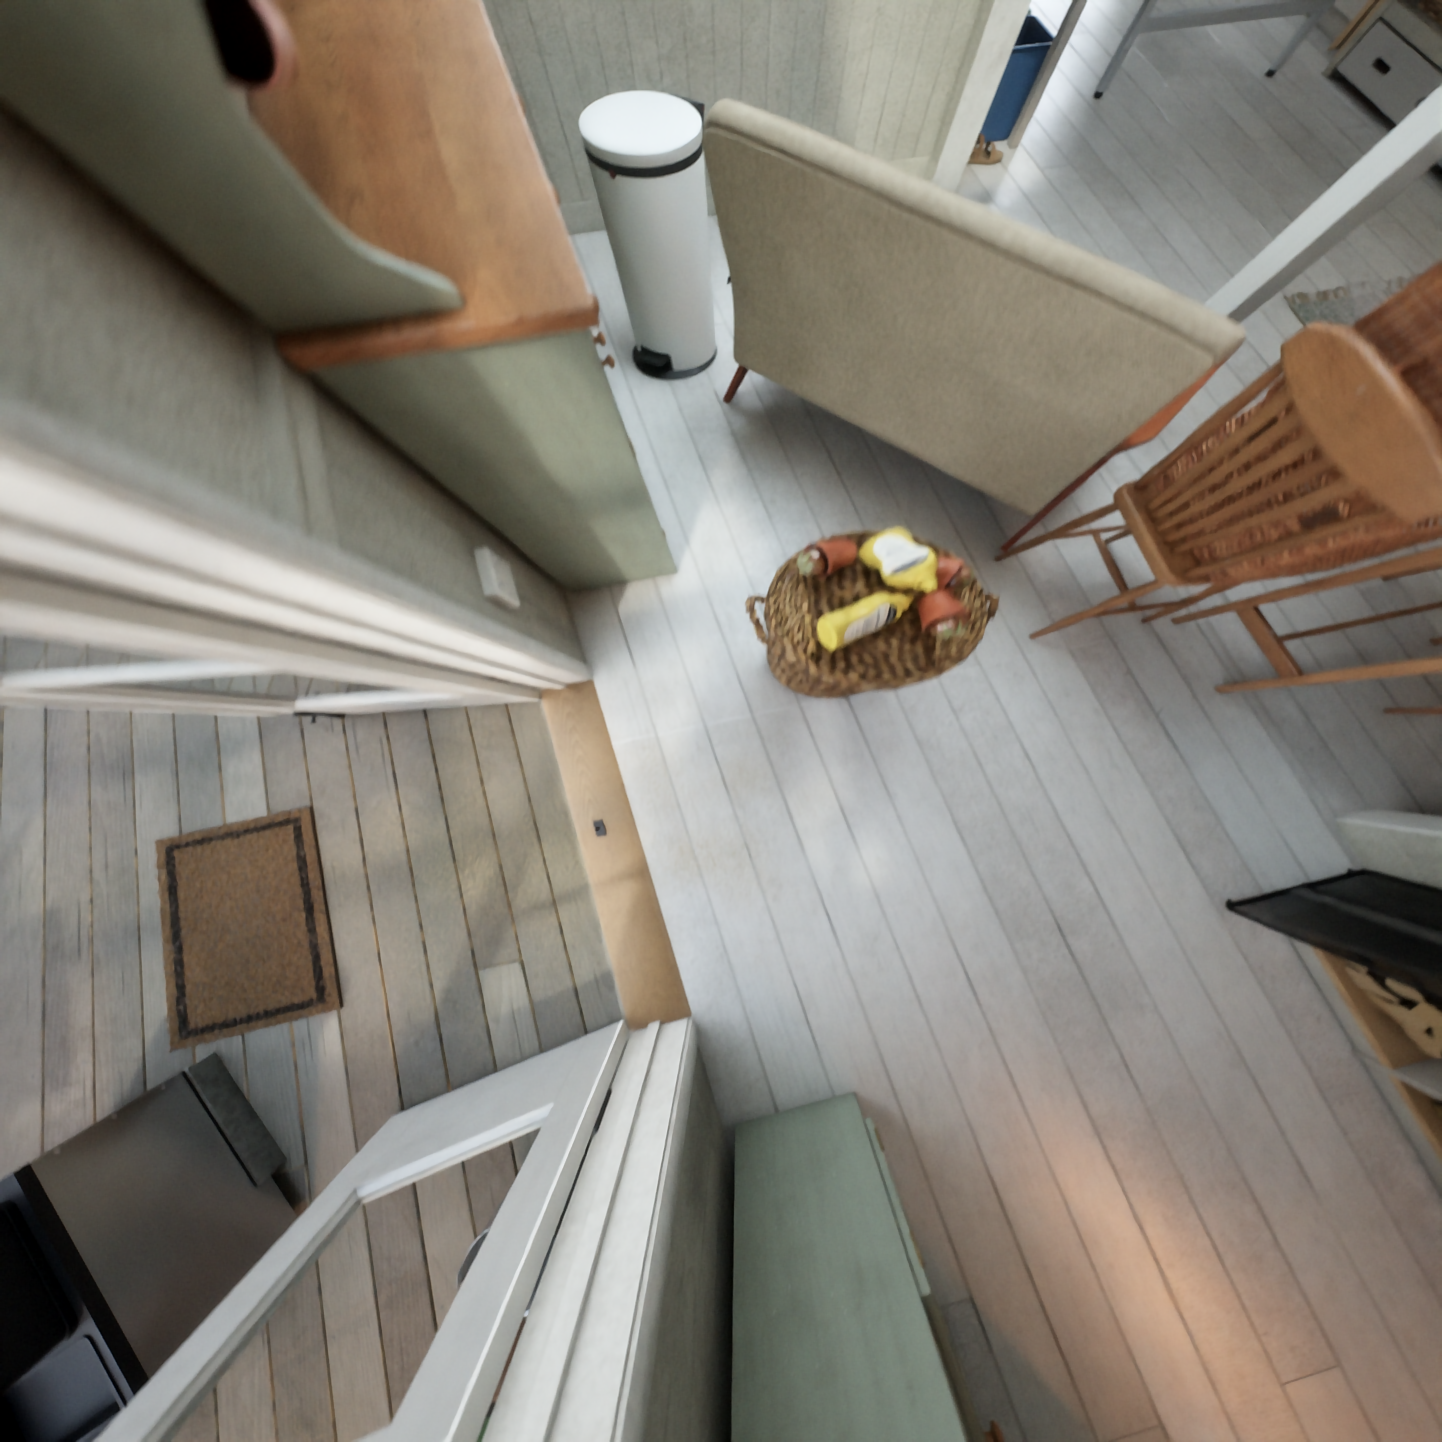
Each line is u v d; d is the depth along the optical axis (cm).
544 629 105.6
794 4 126.7
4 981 107.1
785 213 82.0
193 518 34.4
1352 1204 100.0
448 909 112.2
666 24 125.4
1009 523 141.5
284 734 122.3
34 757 119.9
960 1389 63.8
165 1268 79.3
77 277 34.0
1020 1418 90.7
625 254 117.7
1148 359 69.9
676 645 130.2
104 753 120.4
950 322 83.7
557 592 125.5
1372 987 101.9
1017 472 110.7
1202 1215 99.2
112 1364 69.9
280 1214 93.4
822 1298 68.0
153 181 36.1
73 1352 72.8
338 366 52.5
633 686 126.9
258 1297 66.2
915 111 155.3
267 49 37.1
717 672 128.2
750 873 115.2
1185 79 197.6
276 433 46.0
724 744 123.2
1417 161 78.9
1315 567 84.1
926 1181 100.0
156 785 118.6
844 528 140.2
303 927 110.1
